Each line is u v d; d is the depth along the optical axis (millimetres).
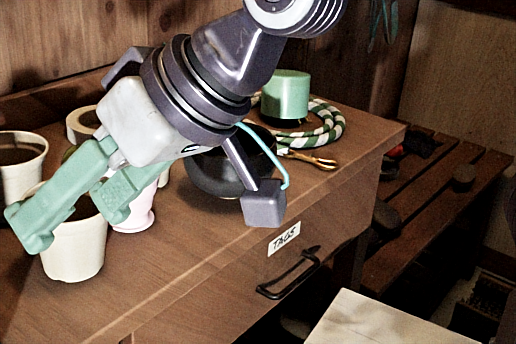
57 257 645
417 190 1726
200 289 740
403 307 1958
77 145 797
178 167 897
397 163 1801
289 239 882
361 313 825
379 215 1512
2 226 748
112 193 470
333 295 1240
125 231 748
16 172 712
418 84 2108
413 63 2093
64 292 653
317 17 329
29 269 682
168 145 360
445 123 2097
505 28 1878
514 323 508
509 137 1983
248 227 775
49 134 962
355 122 1071
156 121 353
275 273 886
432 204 1666
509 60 1902
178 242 740
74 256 646
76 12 993
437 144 1958
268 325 1887
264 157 780
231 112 365
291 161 934
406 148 1949
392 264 1426
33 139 775
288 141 962
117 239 738
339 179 929
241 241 762
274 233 841
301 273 957
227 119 366
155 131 352
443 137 2034
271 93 1016
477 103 2007
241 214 800
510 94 1935
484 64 1951
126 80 358
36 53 962
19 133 777
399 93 2159
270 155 385
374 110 2042
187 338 756
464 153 1942
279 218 392
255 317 883
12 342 591
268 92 1020
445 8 1965
